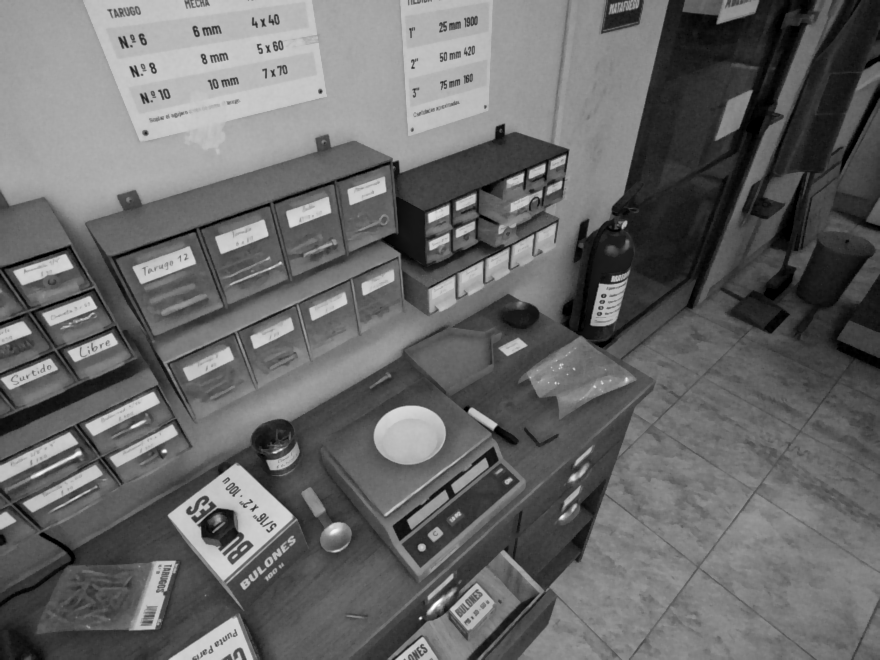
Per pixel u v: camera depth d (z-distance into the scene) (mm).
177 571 840
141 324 687
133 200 669
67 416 622
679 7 1349
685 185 1950
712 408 2226
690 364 2439
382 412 967
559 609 1610
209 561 750
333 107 799
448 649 1050
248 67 688
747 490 1914
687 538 1777
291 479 970
